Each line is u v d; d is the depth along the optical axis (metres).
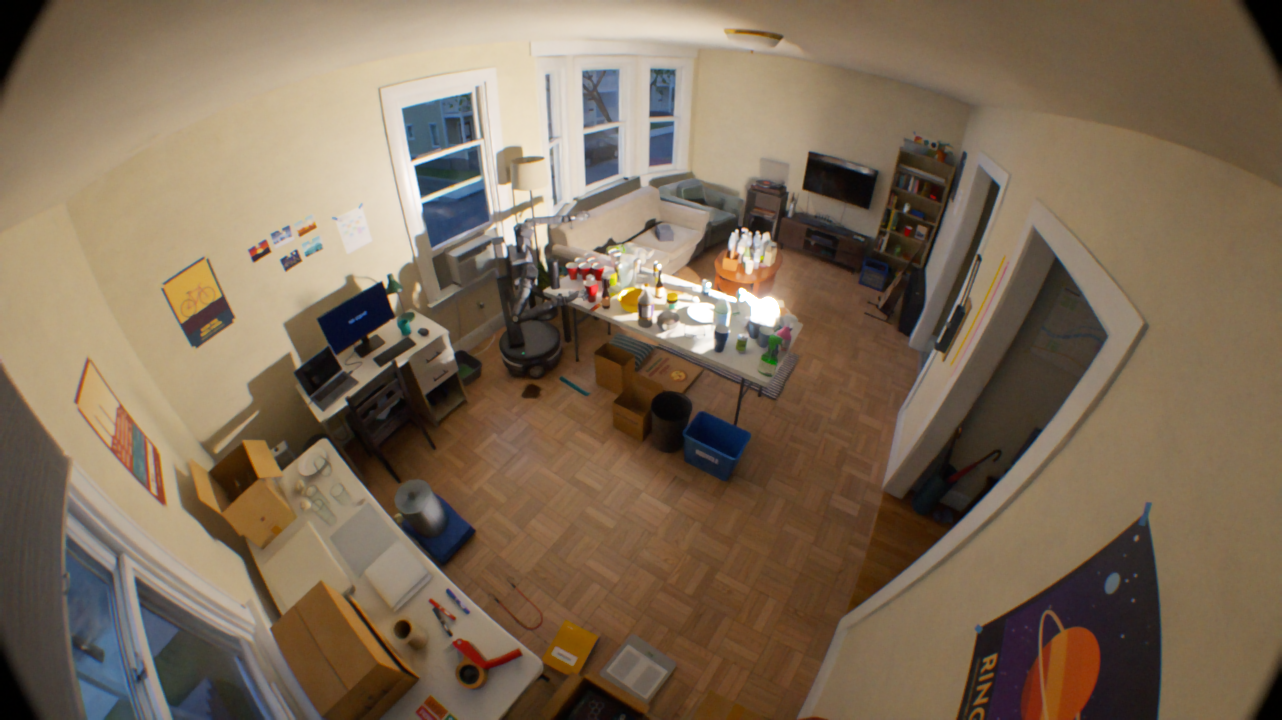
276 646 0.950
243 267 1.735
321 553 1.449
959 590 0.988
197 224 1.366
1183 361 0.345
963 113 3.448
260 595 1.250
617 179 5.289
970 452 2.237
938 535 2.358
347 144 2.024
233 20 0.285
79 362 0.569
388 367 2.275
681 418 2.992
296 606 1.009
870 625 1.568
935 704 0.724
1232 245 0.195
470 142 2.893
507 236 3.609
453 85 2.442
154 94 0.354
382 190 2.406
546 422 3.135
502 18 1.233
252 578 1.298
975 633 0.766
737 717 1.263
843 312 4.415
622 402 3.090
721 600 2.145
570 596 2.147
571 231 3.951
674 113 5.312
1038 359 1.681
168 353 1.407
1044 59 0.451
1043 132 1.244
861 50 1.606
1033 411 1.825
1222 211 0.211
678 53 4.442
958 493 2.435
